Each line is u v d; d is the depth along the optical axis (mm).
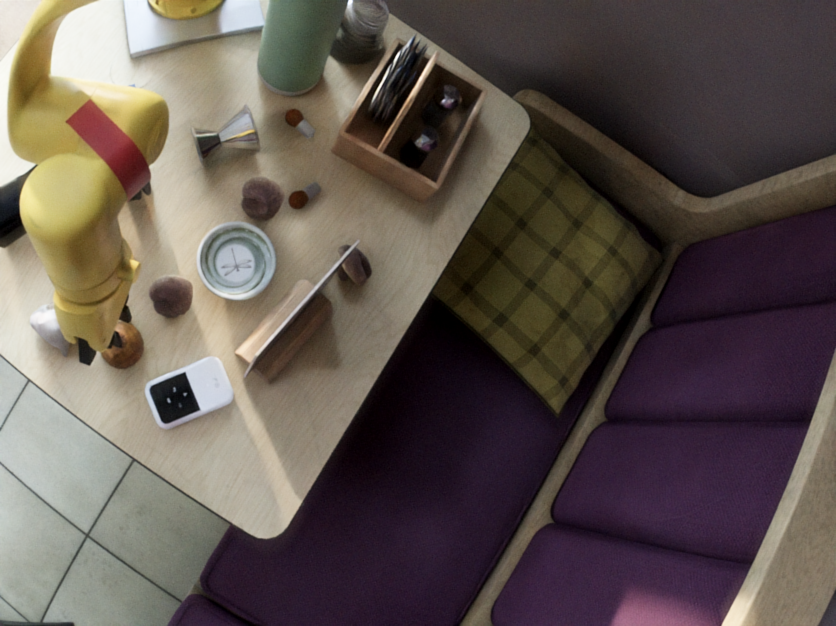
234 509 817
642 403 1178
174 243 850
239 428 837
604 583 959
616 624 889
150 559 1423
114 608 1371
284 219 899
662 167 1402
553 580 1045
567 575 1028
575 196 1262
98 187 476
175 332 833
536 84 1404
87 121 485
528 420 1268
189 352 834
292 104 930
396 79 880
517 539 1224
